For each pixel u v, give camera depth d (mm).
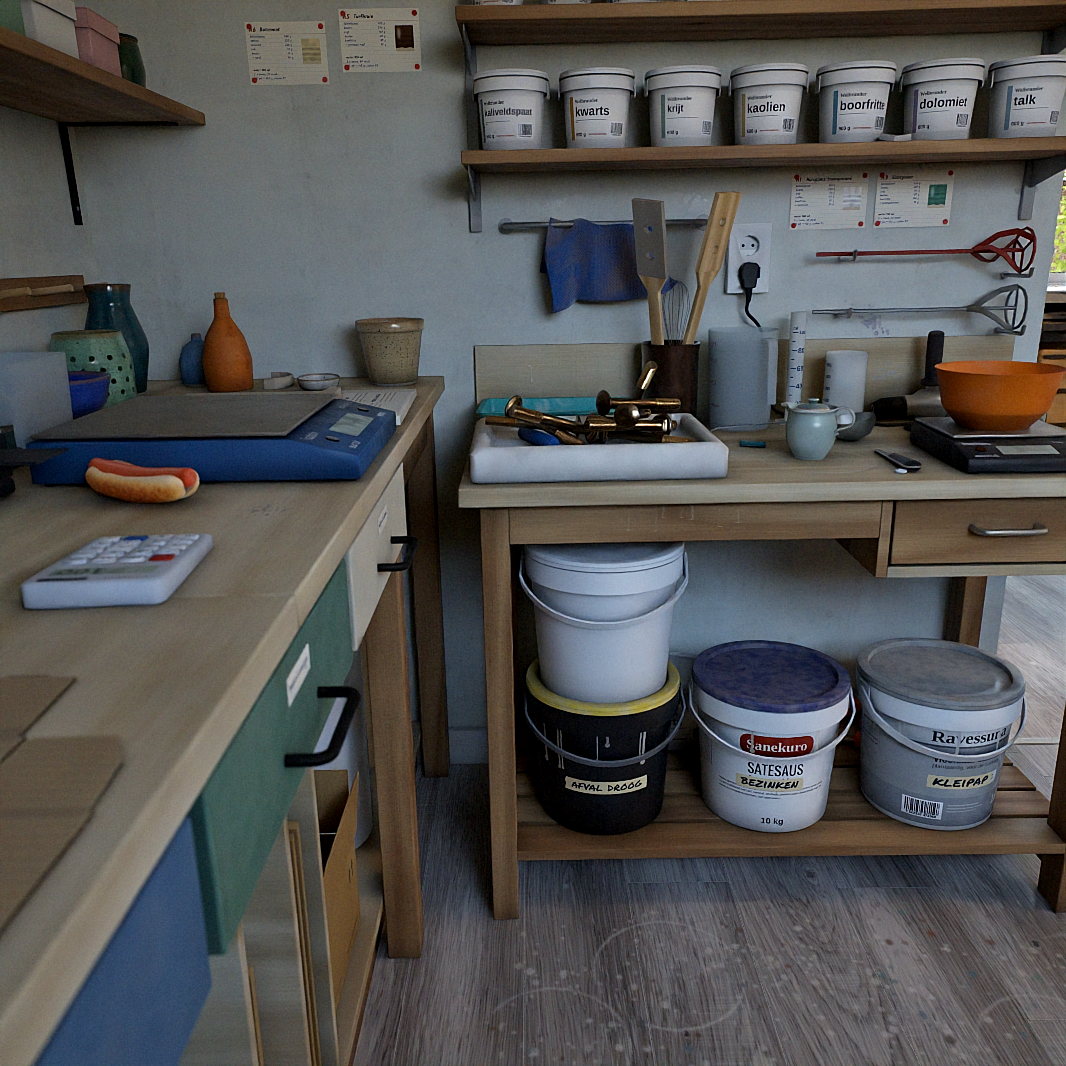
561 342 1933
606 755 1624
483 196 1850
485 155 1633
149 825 435
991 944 1615
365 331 1764
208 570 762
